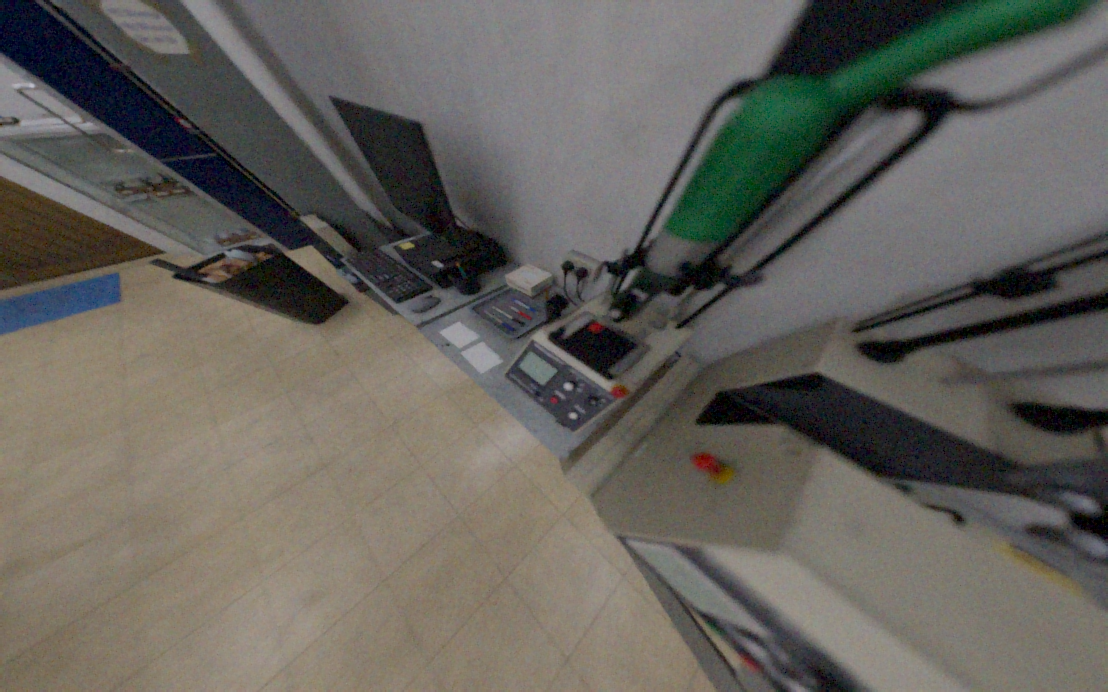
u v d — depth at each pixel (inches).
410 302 26.61
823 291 12.78
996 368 10.71
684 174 12.88
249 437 38.94
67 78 21.15
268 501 33.47
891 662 4.60
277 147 26.17
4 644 25.08
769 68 5.68
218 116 22.57
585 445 20.17
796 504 5.69
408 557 30.04
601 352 13.77
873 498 5.82
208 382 45.19
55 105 47.45
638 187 15.01
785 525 5.47
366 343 52.02
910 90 5.09
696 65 9.73
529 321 26.38
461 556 30.20
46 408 41.36
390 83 22.96
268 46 34.20
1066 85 6.04
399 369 47.90
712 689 24.16
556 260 27.47
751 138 5.26
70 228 60.83
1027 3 3.14
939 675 4.12
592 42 11.27
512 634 26.20
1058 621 4.58
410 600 27.68
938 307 8.64
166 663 24.51
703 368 21.97
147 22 17.87
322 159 65.53
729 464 8.55
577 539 31.49
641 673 24.70
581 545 31.11
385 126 16.13
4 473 35.01
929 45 3.70
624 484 13.32
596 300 19.27
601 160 15.25
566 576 29.22
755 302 15.72
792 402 11.82
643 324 17.62
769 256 10.05
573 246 23.57
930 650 4.32
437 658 25.06
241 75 21.77
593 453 17.15
